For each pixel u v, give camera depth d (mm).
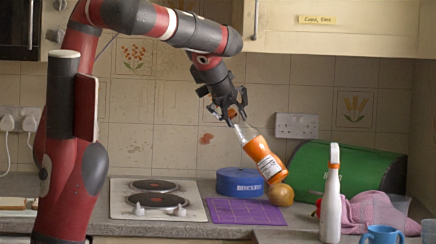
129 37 4032
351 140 4088
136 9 3097
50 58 2990
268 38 3732
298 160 3865
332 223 3343
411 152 4051
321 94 4071
